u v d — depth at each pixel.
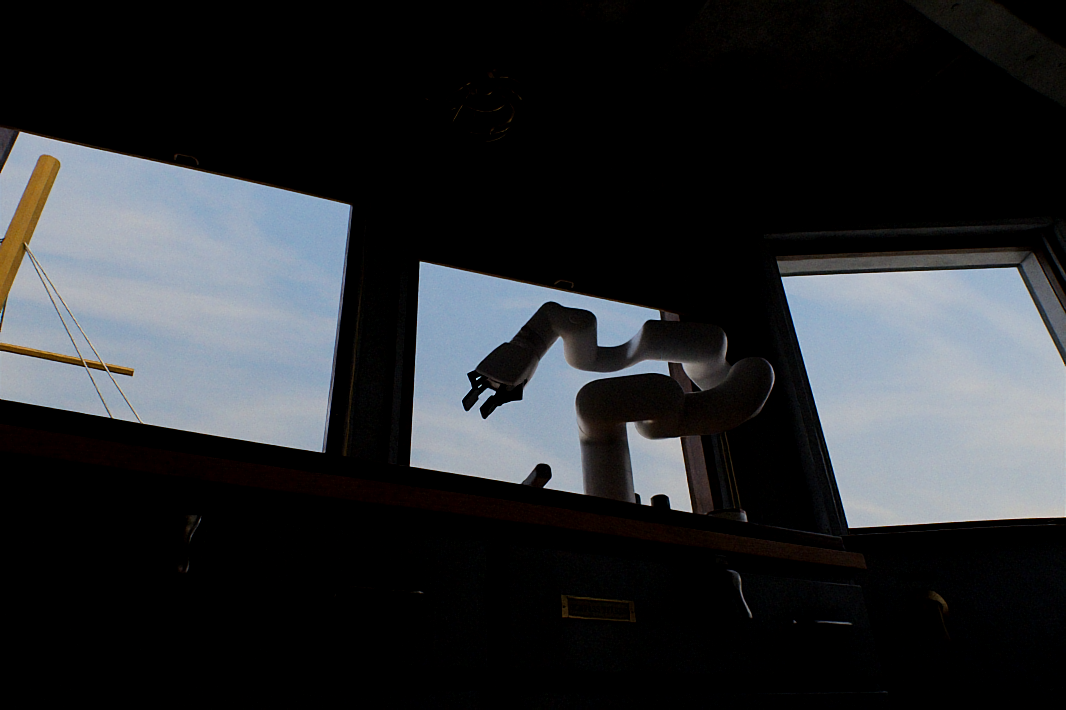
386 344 1.590
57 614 0.624
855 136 2.233
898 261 2.170
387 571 0.794
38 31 1.652
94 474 0.706
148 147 1.576
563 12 1.892
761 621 1.042
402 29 1.918
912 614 1.546
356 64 1.997
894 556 1.616
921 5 1.742
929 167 2.326
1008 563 1.600
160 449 0.731
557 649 0.856
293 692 0.691
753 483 1.792
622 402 1.241
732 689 0.982
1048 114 2.256
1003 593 1.567
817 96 2.161
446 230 1.784
